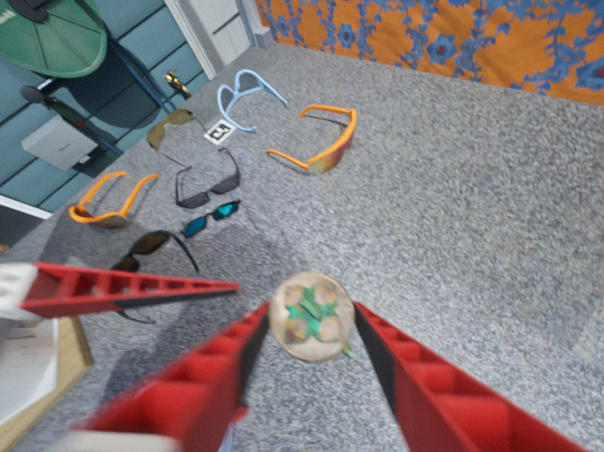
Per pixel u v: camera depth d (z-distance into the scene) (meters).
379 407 0.229
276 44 0.619
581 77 0.299
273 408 0.253
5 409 0.298
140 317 0.351
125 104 0.952
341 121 0.423
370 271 0.290
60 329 0.363
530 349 0.219
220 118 0.534
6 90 0.722
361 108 0.424
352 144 0.391
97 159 0.993
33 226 1.977
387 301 0.269
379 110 0.410
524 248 0.257
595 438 0.187
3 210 2.234
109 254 0.430
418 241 0.291
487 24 0.320
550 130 0.309
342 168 0.374
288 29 0.563
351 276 0.293
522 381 0.211
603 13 0.254
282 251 0.336
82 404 0.314
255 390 0.265
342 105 0.442
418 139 0.360
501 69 0.346
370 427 0.225
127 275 0.123
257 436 0.245
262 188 0.402
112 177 0.544
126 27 0.825
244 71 0.492
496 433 0.050
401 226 0.305
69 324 0.363
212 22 0.994
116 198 0.503
